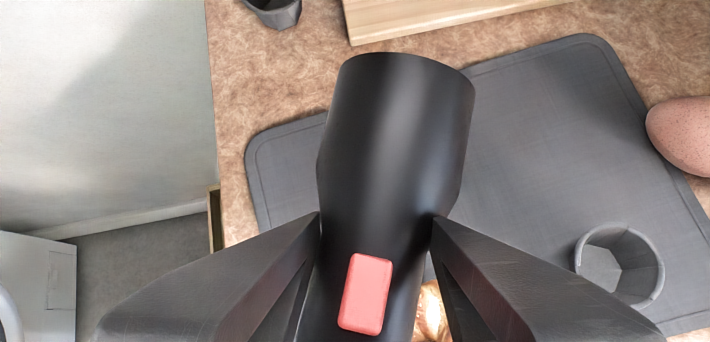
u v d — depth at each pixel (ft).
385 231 0.424
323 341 0.409
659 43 1.346
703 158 1.090
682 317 1.106
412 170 0.421
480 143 1.283
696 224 1.169
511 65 1.349
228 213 1.293
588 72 1.322
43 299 3.781
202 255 4.261
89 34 1.841
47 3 1.648
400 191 0.421
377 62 0.454
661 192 1.201
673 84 1.303
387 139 0.426
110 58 2.013
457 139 0.455
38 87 2.117
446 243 0.393
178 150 3.068
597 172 1.231
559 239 1.186
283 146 1.329
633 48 1.348
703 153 1.084
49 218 3.928
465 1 1.391
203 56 2.121
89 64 2.025
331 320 0.412
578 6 1.406
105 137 2.707
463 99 0.464
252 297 0.281
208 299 0.261
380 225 0.424
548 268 0.305
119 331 0.232
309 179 1.291
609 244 1.141
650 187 1.207
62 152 2.790
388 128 0.429
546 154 1.258
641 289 1.046
